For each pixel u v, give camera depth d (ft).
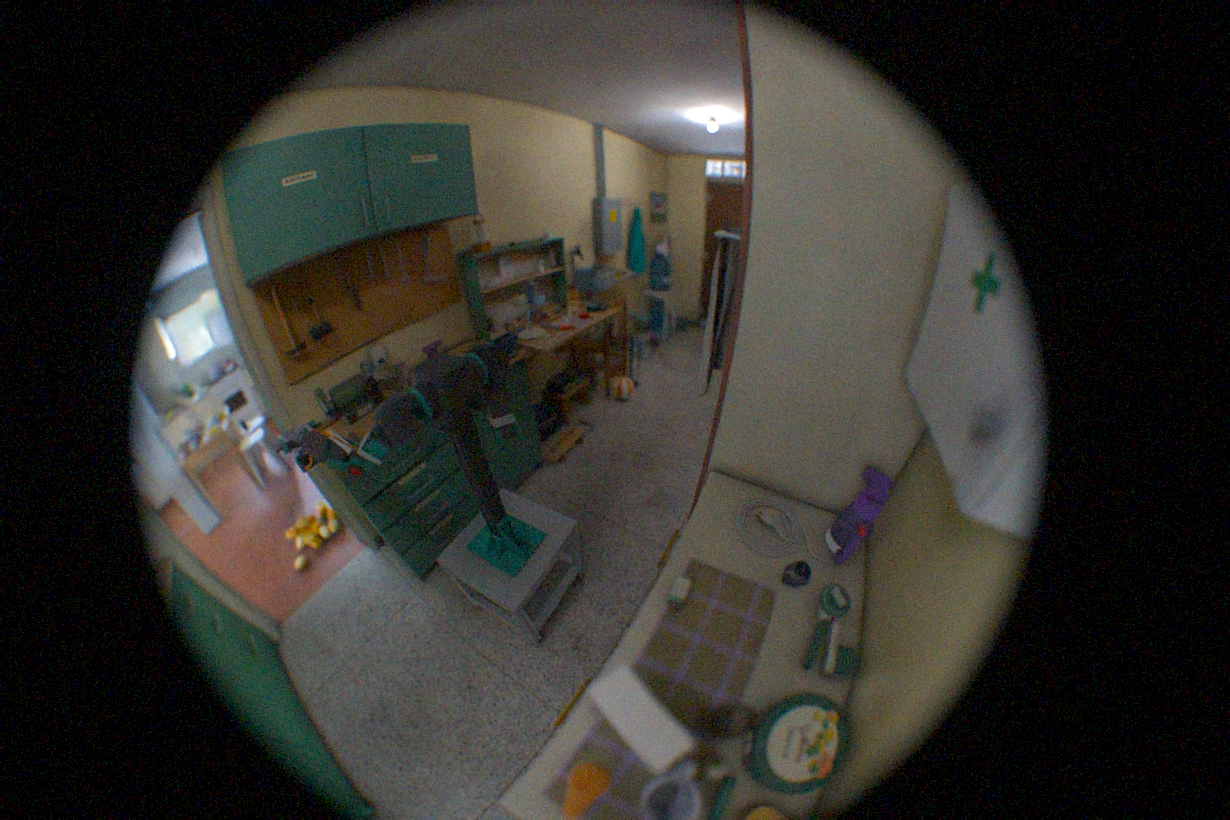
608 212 7.986
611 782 1.047
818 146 1.117
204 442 4.664
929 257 1.052
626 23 1.864
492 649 3.983
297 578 4.541
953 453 0.748
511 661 3.843
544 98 4.419
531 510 4.285
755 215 1.631
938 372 0.953
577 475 6.936
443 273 4.990
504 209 5.571
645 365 11.041
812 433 2.214
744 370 2.308
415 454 3.976
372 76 2.001
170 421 5.442
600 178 7.642
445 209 3.725
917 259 1.117
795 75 0.873
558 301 7.943
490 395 2.849
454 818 1.802
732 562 2.172
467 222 5.013
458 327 5.789
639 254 10.052
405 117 3.008
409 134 2.676
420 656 3.771
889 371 1.597
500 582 3.409
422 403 2.153
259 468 6.956
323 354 3.645
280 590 4.220
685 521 5.776
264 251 1.943
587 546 5.487
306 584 4.476
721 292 2.670
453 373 2.283
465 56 2.297
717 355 3.162
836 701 1.162
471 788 2.225
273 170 1.568
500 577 3.463
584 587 4.843
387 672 3.458
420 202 3.355
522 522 4.084
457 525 5.197
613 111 5.437
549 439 7.990
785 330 1.953
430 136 2.925
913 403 1.561
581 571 4.849
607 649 3.984
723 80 3.194
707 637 1.736
